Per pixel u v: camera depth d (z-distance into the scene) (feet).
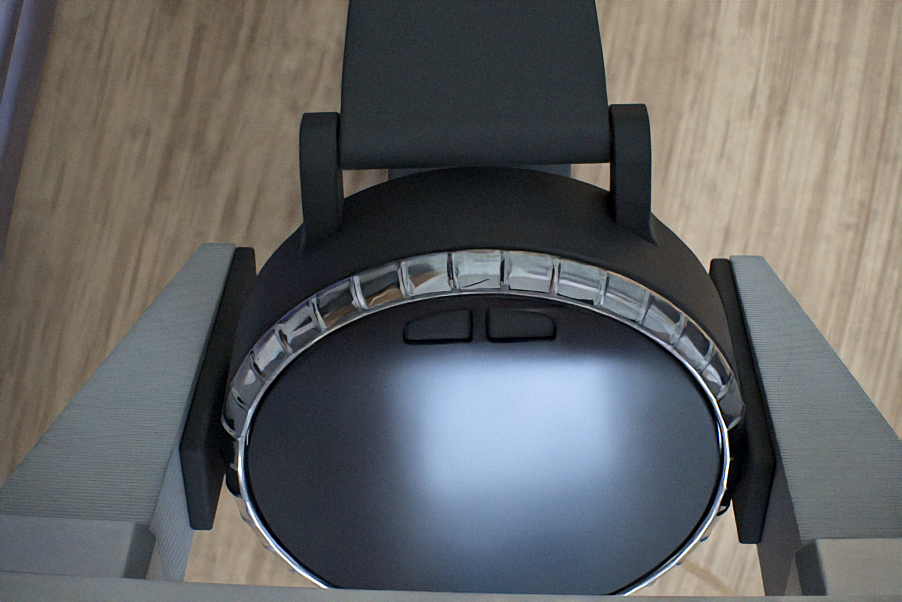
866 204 0.606
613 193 0.375
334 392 0.376
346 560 0.421
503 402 0.378
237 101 0.608
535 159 0.374
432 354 0.367
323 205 0.374
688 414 0.381
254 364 0.373
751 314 0.439
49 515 0.355
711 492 0.402
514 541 0.415
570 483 0.399
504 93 0.377
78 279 0.619
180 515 0.392
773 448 0.390
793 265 0.610
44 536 0.339
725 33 0.599
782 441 0.385
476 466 0.394
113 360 0.415
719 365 0.374
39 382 0.625
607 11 0.600
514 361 0.369
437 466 0.395
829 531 0.353
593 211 0.376
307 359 0.369
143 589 0.275
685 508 0.406
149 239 0.616
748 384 0.413
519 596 0.275
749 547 0.625
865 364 0.614
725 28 0.599
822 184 0.606
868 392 0.616
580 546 0.417
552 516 0.408
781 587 0.371
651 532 0.413
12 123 0.575
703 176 0.607
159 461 0.375
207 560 0.632
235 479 0.399
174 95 0.608
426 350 0.366
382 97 0.378
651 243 0.380
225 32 0.605
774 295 0.449
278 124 0.609
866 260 0.609
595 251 0.362
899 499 0.363
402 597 0.275
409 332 0.364
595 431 0.385
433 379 0.373
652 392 0.376
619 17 0.600
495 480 0.398
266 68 0.606
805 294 0.611
